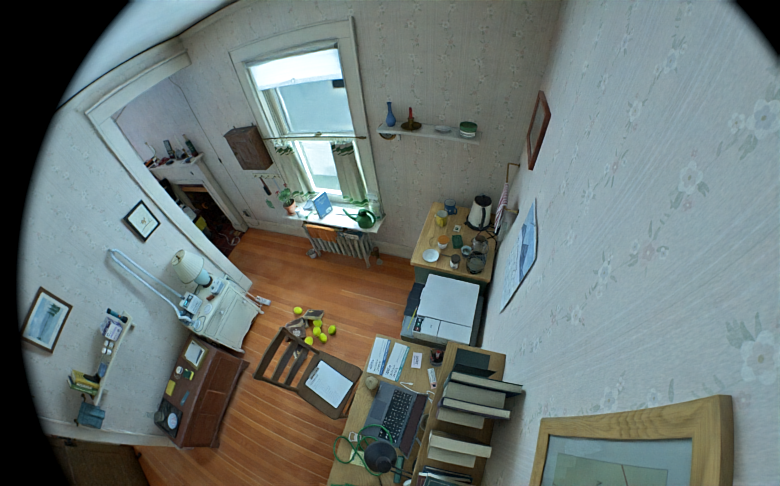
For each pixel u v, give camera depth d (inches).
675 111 6.24
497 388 19.92
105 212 30.35
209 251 70.50
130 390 41.22
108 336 32.82
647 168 8.68
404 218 84.10
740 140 3.43
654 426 5.26
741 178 3.66
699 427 3.66
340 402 59.22
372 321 89.86
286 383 54.91
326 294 95.01
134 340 44.01
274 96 53.14
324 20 32.15
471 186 65.60
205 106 51.45
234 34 32.38
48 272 16.64
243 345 82.57
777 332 2.46
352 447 43.58
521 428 18.00
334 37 35.14
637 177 9.53
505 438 20.88
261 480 58.54
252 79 44.63
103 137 22.97
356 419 47.15
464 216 69.56
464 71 39.43
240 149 62.73
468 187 66.18
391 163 64.93
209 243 69.74
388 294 95.56
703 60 3.91
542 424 13.12
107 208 30.67
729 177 4.13
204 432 56.02
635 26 7.49
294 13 30.14
